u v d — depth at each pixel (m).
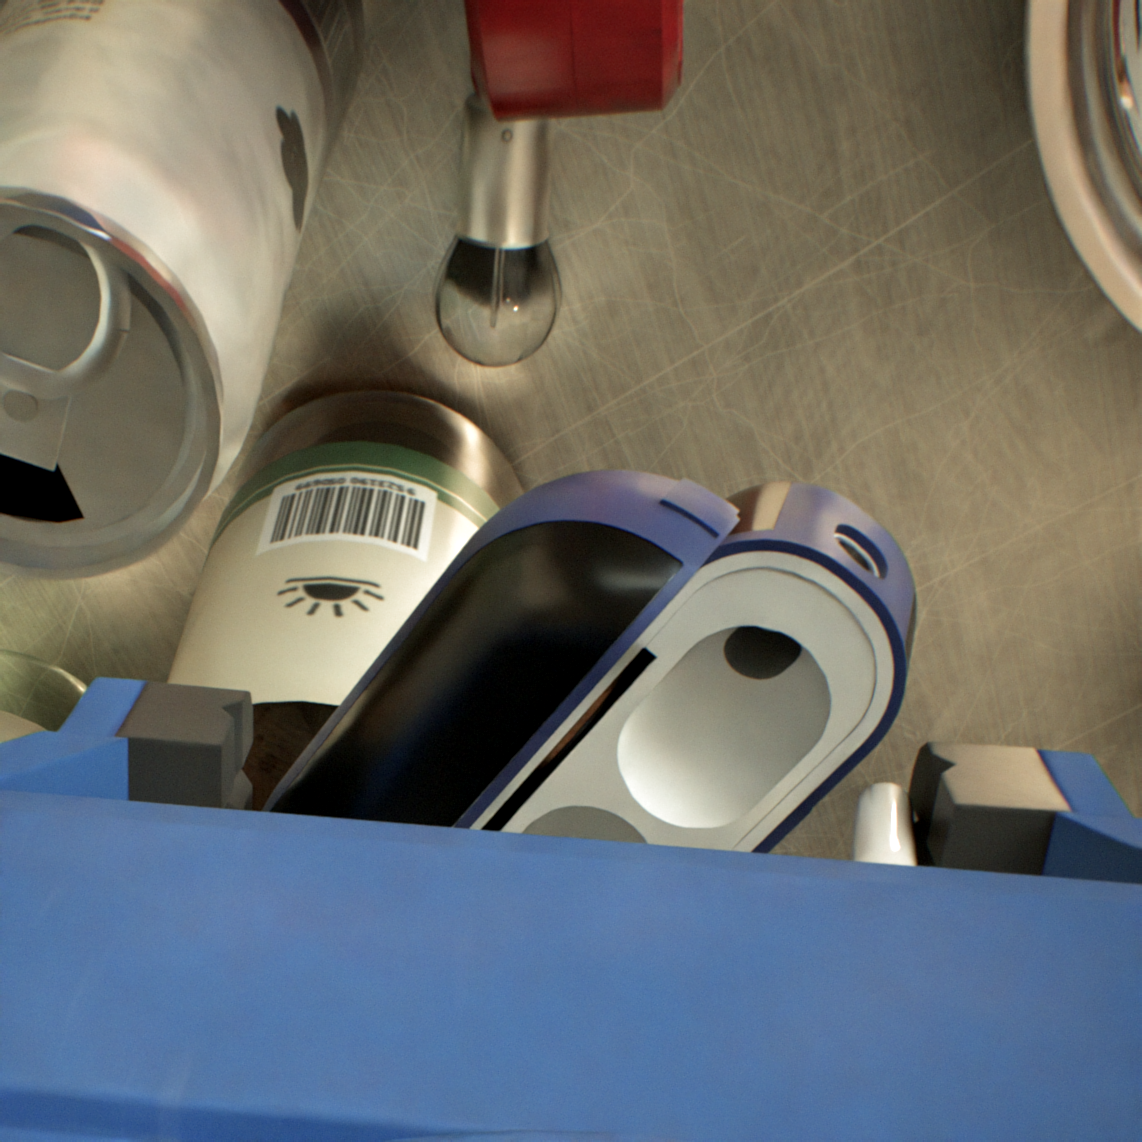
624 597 0.147
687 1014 0.102
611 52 0.245
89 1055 0.096
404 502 0.323
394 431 0.362
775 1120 0.093
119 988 0.102
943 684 0.387
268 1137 0.093
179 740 0.158
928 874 0.119
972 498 0.356
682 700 0.180
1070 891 0.117
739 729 0.180
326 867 0.116
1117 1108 0.095
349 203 0.331
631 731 0.180
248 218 0.223
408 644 0.160
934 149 0.311
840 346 0.338
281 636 0.295
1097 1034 0.101
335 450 0.334
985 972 0.107
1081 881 0.120
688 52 0.306
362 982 0.104
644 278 0.334
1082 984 0.106
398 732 0.160
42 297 0.209
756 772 0.179
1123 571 0.363
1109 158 0.288
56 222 0.199
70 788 0.154
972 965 0.108
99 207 0.204
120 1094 0.093
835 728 0.170
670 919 0.111
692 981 0.105
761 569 0.165
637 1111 0.093
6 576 0.398
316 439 0.365
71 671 0.414
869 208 0.320
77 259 0.205
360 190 0.329
